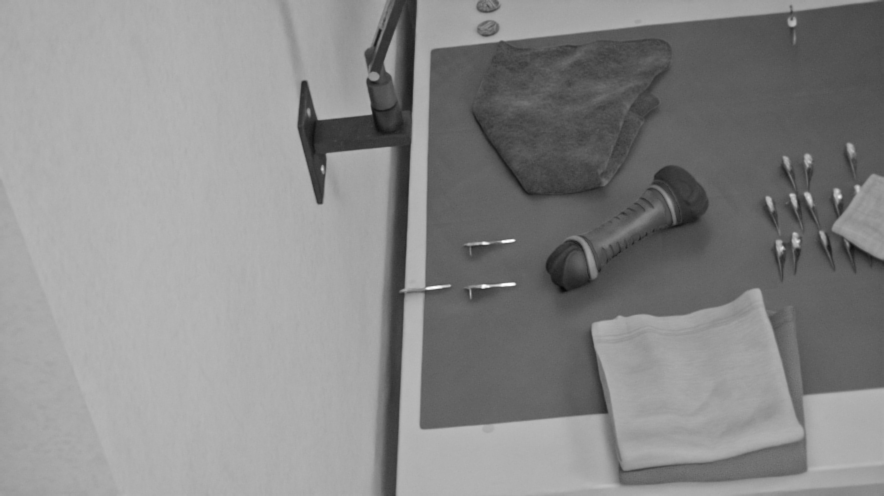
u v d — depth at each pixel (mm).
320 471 1950
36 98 1247
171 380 1477
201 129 1632
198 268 1581
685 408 2164
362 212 2305
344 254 2175
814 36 2536
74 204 1299
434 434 2215
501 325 2300
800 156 2408
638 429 2141
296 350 1897
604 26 2603
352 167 2271
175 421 1477
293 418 1857
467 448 2197
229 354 1650
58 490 1333
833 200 2355
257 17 1872
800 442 2127
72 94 1317
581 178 2412
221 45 1726
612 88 2509
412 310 2335
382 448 2285
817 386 2186
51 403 1284
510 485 2157
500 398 2234
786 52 2525
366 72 2423
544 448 2183
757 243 2329
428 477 2179
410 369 2279
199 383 1552
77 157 1314
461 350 2285
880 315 2237
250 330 1728
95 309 1320
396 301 2474
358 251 2257
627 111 2465
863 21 2541
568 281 2296
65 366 1264
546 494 2148
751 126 2450
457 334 2301
